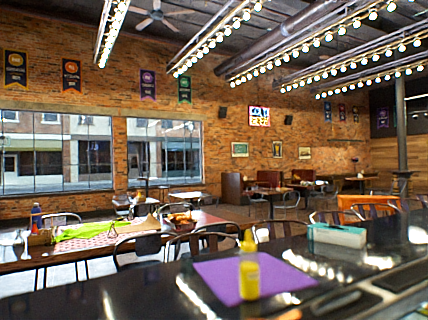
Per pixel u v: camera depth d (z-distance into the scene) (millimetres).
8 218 6717
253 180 9856
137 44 8419
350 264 1026
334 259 1081
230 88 10078
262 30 8074
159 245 1955
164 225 2415
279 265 1022
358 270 969
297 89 11793
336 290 806
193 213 2949
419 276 923
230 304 751
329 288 839
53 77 7280
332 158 12807
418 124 12362
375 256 1103
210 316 701
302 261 1067
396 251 1156
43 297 822
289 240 1352
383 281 889
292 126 11586
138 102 8385
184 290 847
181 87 9085
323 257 1106
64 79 7385
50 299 809
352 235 1221
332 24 4803
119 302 782
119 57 8141
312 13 5441
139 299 797
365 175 12508
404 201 2975
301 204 8756
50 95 7234
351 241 1224
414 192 11058
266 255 1133
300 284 861
